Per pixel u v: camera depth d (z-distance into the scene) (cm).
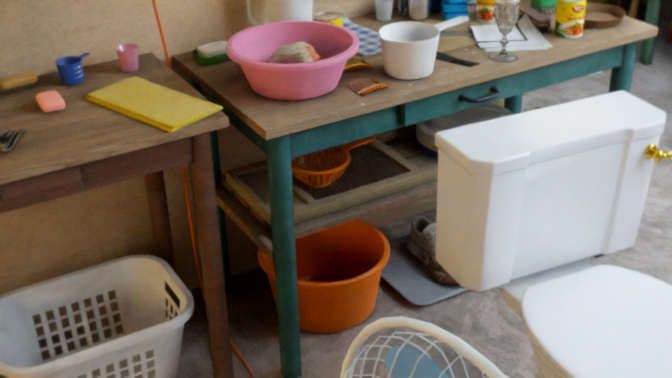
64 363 211.5
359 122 217.6
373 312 266.3
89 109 207.2
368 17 266.2
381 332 258.0
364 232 272.6
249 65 206.7
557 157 185.9
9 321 236.6
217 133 260.2
